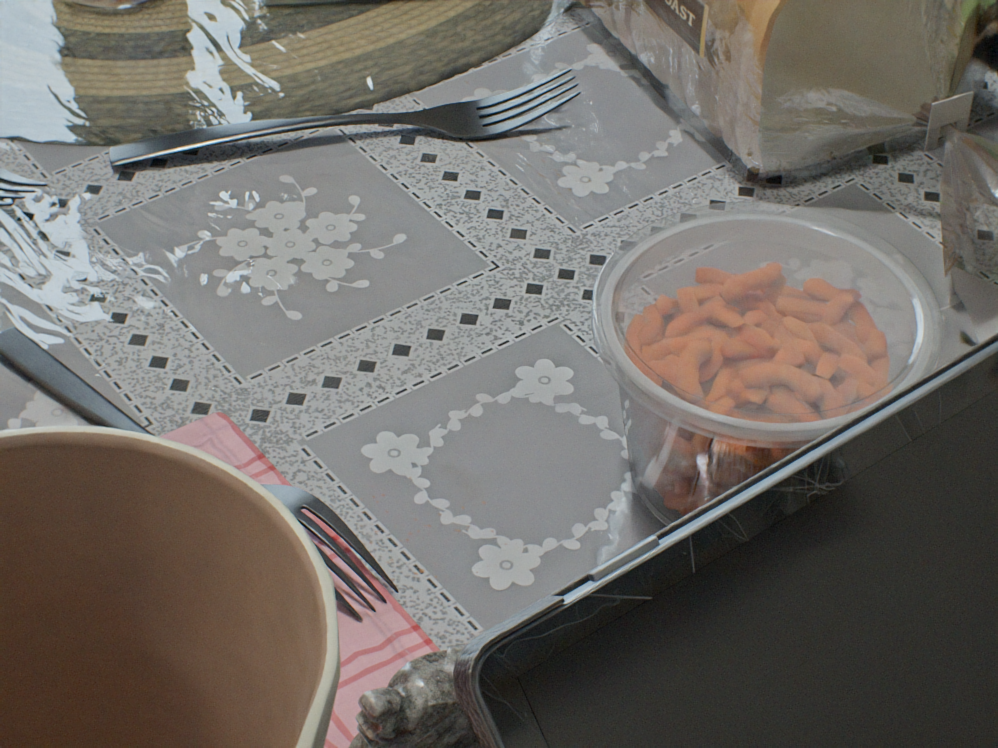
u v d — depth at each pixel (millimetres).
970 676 620
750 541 589
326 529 791
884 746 604
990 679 624
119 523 559
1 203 908
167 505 552
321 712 485
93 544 563
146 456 547
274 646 543
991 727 623
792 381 754
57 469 552
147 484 551
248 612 550
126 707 589
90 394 837
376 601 766
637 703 569
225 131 954
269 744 555
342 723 726
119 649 579
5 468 549
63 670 582
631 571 571
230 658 562
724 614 583
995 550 628
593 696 563
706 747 577
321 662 495
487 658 550
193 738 585
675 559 578
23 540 560
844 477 605
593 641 564
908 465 616
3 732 585
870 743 602
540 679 556
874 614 606
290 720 536
